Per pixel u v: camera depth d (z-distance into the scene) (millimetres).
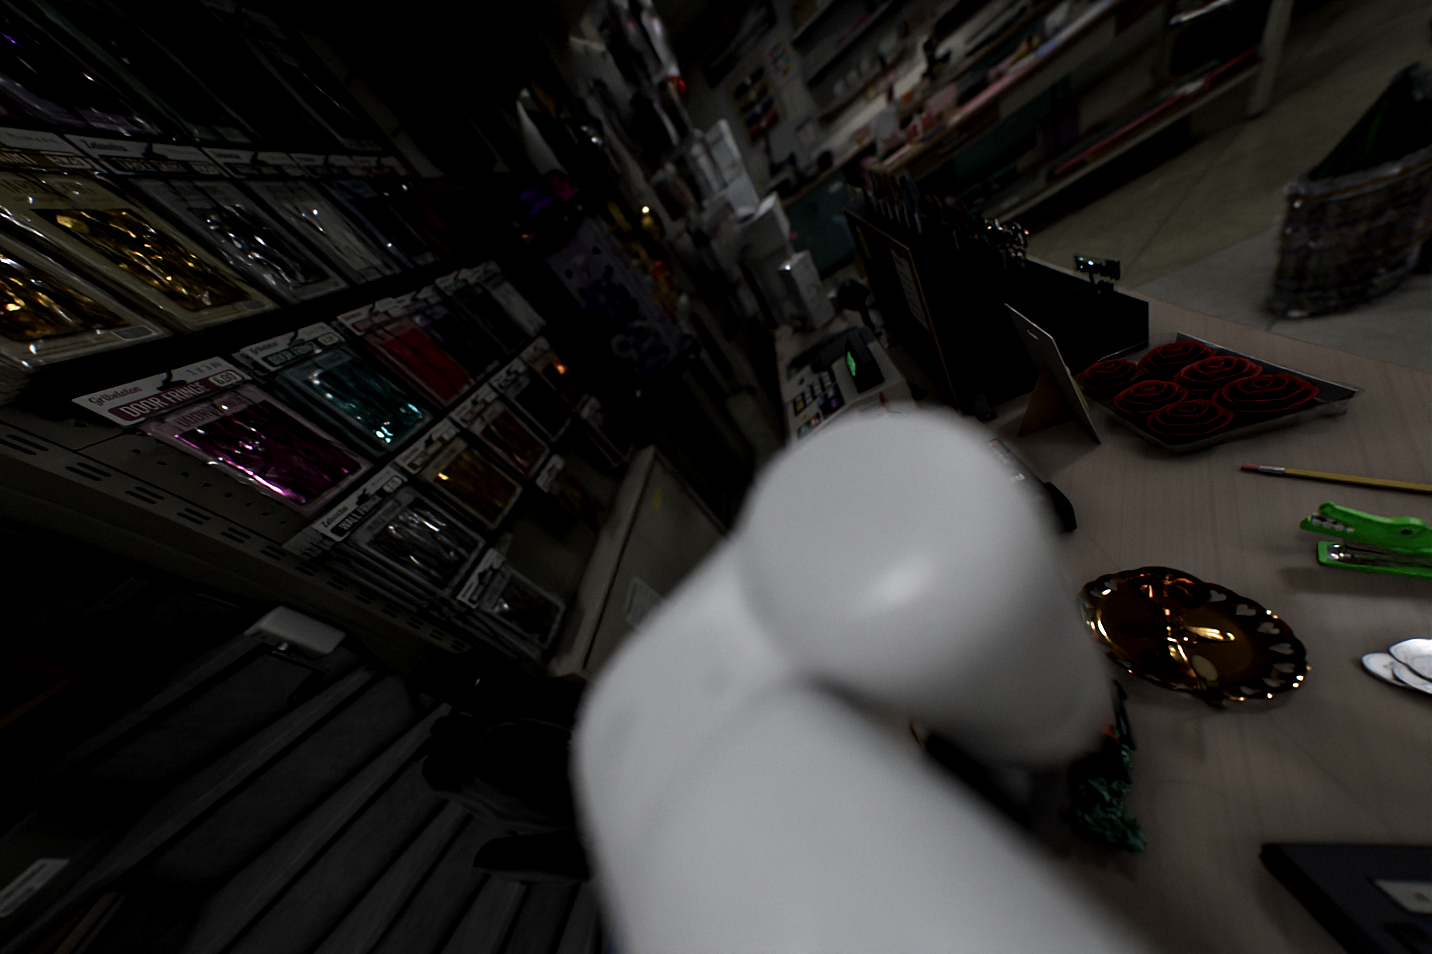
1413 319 1332
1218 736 364
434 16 1514
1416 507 408
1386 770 328
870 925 60
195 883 1016
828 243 4368
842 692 108
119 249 616
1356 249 1341
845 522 93
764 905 65
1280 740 351
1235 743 359
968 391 722
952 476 84
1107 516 514
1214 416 499
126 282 613
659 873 78
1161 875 336
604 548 1271
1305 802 331
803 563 95
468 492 881
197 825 969
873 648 80
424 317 1005
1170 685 388
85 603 1241
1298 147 2052
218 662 905
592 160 4638
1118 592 456
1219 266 1798
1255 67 2274
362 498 741
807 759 80
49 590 1215
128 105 710
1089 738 135
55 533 658
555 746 813
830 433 113
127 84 722
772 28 3912
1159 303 702
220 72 942
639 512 1427
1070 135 2784
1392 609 373
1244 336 590
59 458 587
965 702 91
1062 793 193
